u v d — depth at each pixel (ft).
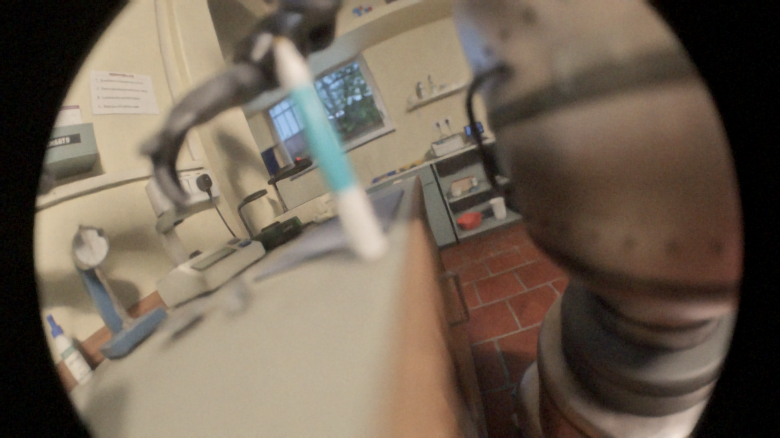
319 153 0.446
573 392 0.781
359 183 7.852
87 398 0.303
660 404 0.427
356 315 0.307
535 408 1.361
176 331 0.532
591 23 0.211
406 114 6.858
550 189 0.515
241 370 0.273
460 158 7.108
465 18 0.481
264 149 7.773
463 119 6.687
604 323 0.758
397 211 0.904
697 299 0.244
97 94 0.787
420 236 0.529
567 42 0.270
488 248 5.873
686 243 0.240
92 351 0.629
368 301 0.331
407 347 0.214
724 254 0.173
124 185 1.091
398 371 0.189
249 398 0.213
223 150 2.026
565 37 0.267
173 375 0.318
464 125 6.751
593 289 0.543
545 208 0.574
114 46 0.817
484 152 0.765
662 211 0.265
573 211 0.470
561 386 0.841
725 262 0.174
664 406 0.415
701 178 0.179
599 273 0.466
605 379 0.634
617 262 0.405
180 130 0.399
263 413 0.186
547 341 1.110
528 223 0.753
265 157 7.542
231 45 6.026
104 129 0.908
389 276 0.382
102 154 0.909
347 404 0.172
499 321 3.456
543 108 0.398
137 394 0.279
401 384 0.174
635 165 0.280
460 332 1.949
